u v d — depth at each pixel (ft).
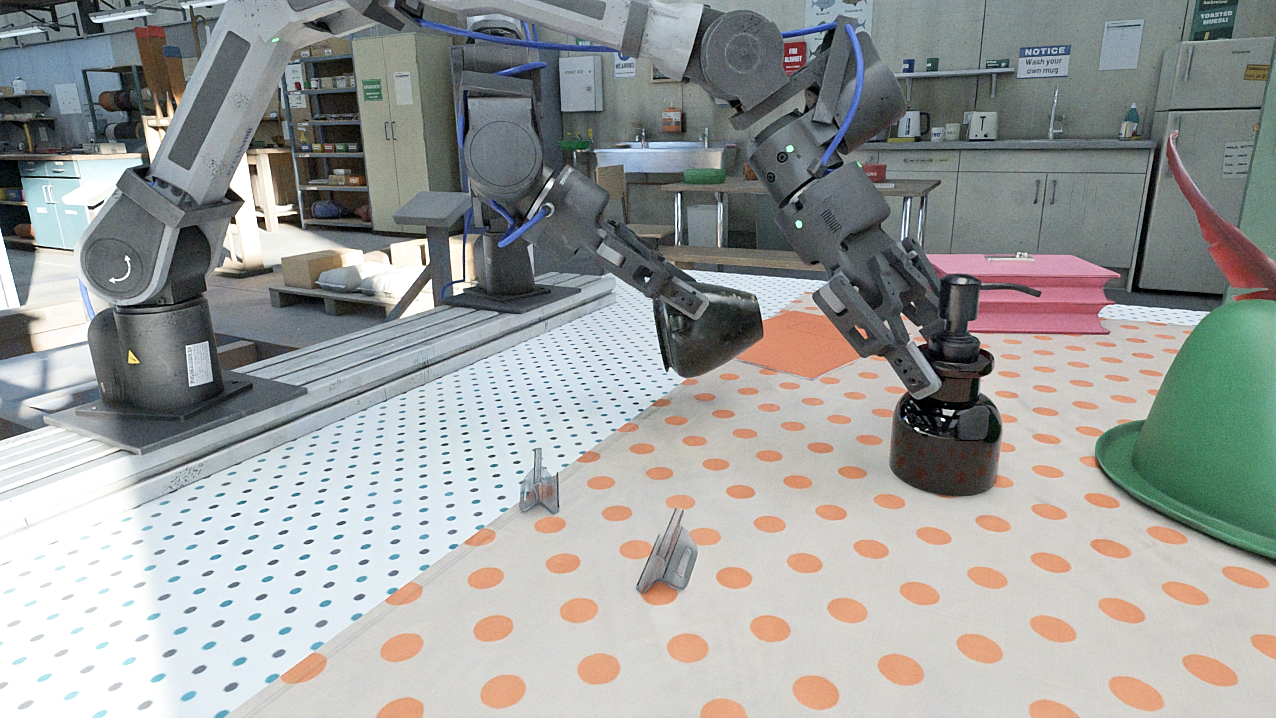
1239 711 1.051
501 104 1.726
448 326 2.738
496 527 1.577
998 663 1.153
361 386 2.254
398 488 1.767
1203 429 1.575
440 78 22.726
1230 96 12.882
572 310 3.283
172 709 1.095
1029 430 2.026
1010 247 15.270
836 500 1.665
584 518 1.607
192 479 1.805
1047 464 1.822
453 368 2.614
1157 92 14.991
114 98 30.229
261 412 1.954
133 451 1.673
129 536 1.575
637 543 1.506
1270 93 6.426
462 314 2.933
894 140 16.147
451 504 1.686
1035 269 2.975
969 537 1.506
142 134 30.010
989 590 1.334
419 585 1.379
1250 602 1.288
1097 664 1.147
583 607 1.307
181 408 1.856
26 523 1.522
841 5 17.420
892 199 16.150
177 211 1.679
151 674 1.167
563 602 1.322
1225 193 13.246
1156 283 14.080
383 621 1.279
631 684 1.123
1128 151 13.906
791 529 1.548
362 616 1.293
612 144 21.270
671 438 2.016
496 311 2.954
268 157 28.226
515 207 1.953
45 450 1.704
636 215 21.471
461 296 3.149
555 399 2.336
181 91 17.617
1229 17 13.622
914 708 1.067
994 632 1.223
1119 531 1.518
